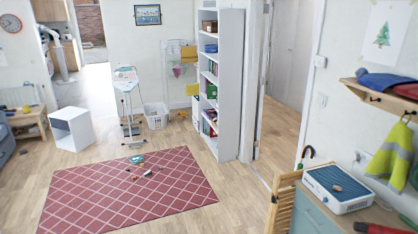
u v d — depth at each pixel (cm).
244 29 271.6
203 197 269.5
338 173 151.7
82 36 1182.9
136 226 236.6
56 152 355.8
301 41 428.3
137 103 465.8
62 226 237.2
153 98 471.5
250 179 296.0
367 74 127.6
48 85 409.2
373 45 134.9
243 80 291.5
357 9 141.1
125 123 436.7
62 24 761.4
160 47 440.4
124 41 419.1
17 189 286.6
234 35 268.0
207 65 349.5
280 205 172.3
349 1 145.2
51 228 235.3
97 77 705.8
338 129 166.5
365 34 138.5
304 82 436.2
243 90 291.5
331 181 145.5
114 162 330.5
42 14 711.1
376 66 135.2
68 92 593.0
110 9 395.2
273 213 168.0
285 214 176.6
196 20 430.4
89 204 262.4
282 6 462.2
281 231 181.3
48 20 720.6
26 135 378.6
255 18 256.1
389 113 132.1
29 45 380.8
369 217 131.4
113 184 290.7
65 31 770.7
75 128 345.2
